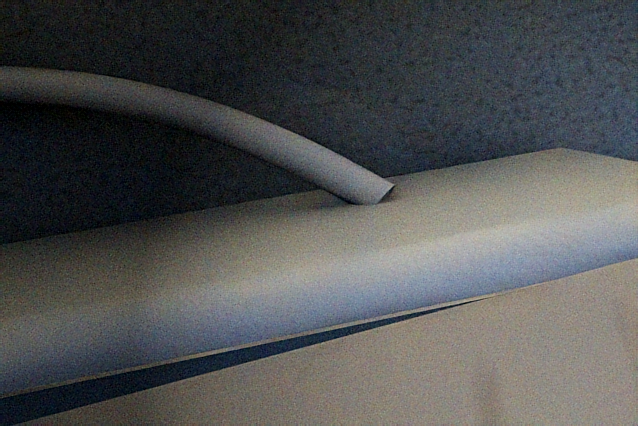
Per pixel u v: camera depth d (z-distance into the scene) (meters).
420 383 0.055
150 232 0.231
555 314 0.059
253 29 0.250
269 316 0.191
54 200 0.246
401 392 0.055
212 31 0.248
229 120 0.230
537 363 0.054
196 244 0.217
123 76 0.244
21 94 0.228
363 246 0.203
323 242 0.208
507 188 0.233
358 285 0.195
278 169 0.258
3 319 0.185
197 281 0.193
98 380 0.150
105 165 0.247
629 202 0.213
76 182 0.246
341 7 0.255
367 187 0.232
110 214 0.250
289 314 0.191
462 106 0.268
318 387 0.059
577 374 0.051
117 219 0.250
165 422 0.060
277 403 0.058
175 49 0.246
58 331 0.183
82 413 0.065
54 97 0.228
